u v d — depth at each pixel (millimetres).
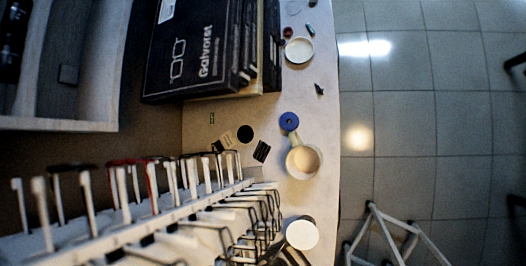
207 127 794
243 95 572
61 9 355
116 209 371
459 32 1126
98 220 288
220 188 550
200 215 395
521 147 965
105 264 202
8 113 248
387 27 1312
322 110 654
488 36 1047
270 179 706
